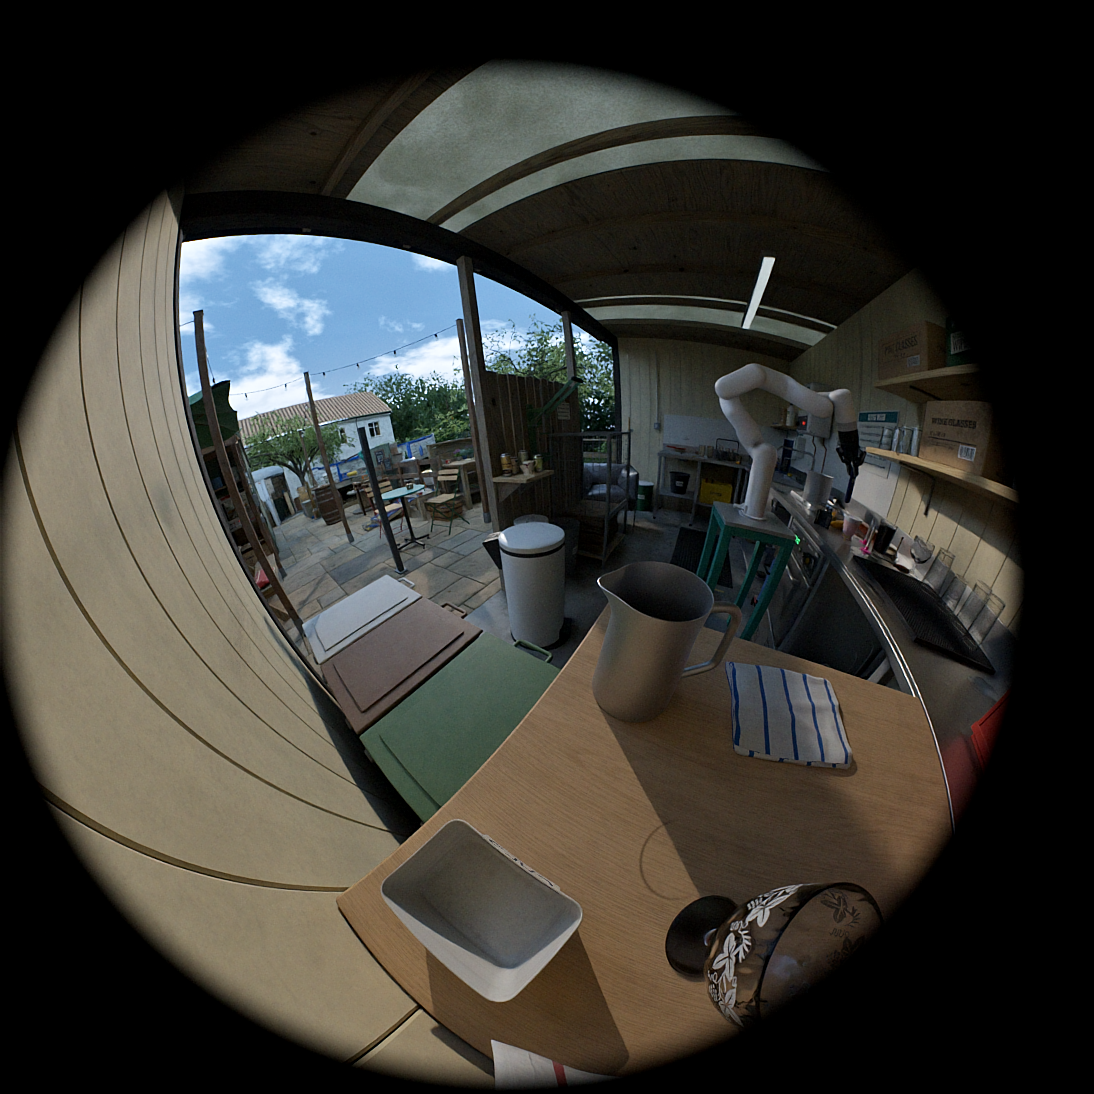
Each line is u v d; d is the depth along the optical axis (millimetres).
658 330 2114
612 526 2368
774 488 1183
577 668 343
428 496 4038
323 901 88
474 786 219
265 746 231
